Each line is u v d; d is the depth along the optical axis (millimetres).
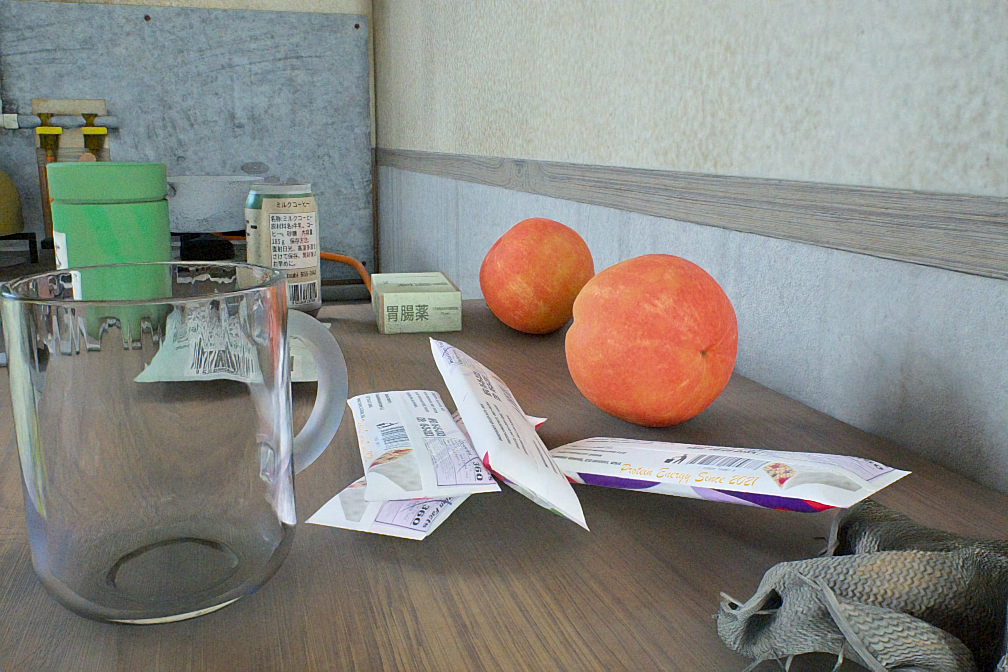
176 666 244
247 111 1682
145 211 603
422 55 1333
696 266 425
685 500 356
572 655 250
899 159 416
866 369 446
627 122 687
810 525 334
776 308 516
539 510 346
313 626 264
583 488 368
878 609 210
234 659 247
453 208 1211
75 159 1616
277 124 1702
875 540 271
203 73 1647
